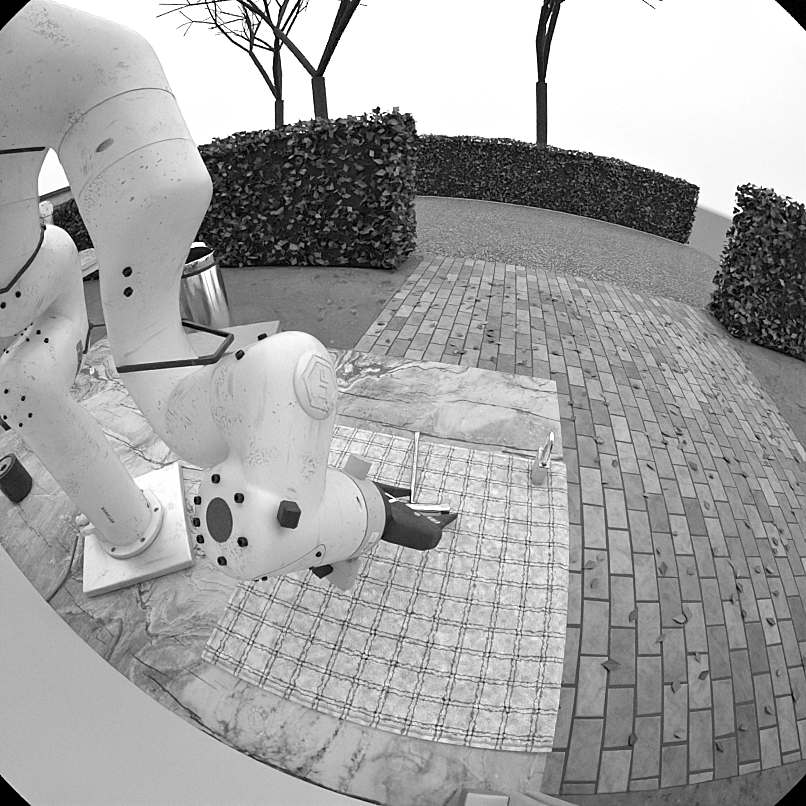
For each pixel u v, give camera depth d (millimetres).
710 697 605
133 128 116
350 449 577
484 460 556
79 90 86
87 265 1188
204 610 357
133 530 387
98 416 640
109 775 69
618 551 1117
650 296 3178
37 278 208
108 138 110
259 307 2761
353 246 3266
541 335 2354
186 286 1793
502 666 314
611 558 1099
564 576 393
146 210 138
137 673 271
